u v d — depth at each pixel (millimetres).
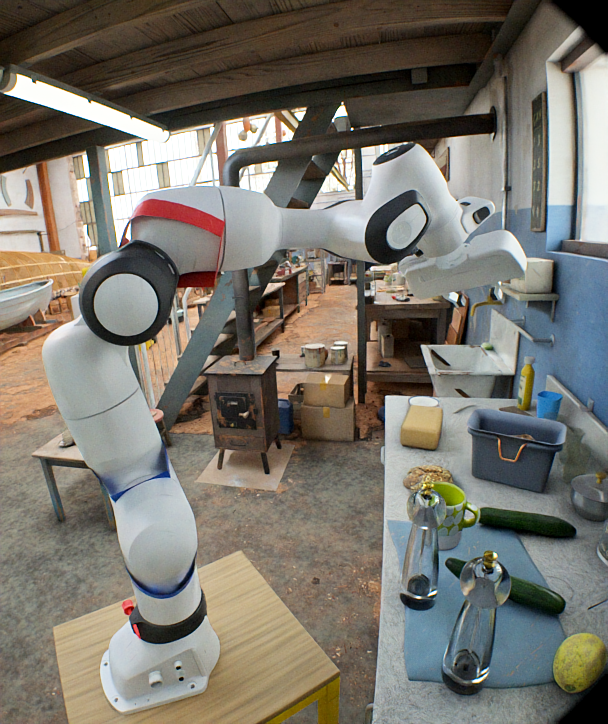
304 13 1423
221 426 2598
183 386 3193
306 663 680
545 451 825
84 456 541
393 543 779
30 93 1449
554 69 1162
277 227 545
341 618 1554
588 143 1202
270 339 6182
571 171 1248
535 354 1476
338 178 7985
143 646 634
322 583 1739
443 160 3432
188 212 474
